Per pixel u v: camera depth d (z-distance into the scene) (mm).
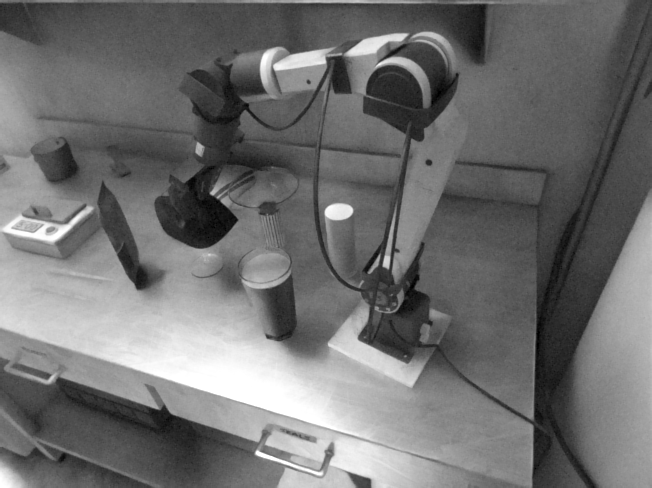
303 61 482
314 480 1239
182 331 769
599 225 945
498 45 790
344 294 805
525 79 811
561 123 839
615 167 858
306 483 1234
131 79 1109
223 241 942
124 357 737
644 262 619
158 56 1039
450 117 463
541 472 1016
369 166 1025
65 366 871
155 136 1186
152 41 1019
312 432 645
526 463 566
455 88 474
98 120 1238
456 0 555
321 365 698
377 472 704
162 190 1109
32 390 1493
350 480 1231
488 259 843
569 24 735
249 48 951
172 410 829
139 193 1106
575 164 880
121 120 1209
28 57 1174
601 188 893
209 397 687
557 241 1004
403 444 596
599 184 840
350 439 619
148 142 1209
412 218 530
